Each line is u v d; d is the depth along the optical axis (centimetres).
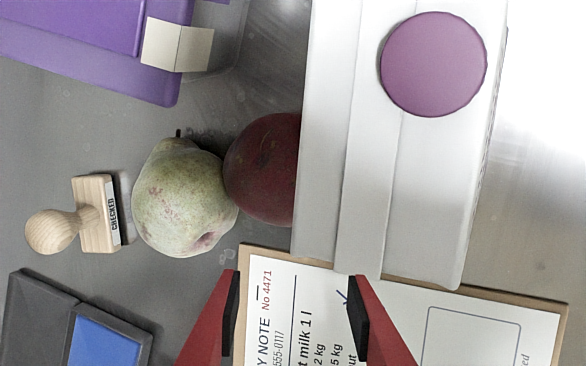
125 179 45.2
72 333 49.2
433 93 16.1
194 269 44.8
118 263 47.1
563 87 33.7
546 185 35.2
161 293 46.3
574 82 33.5
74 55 31.9
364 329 14.3
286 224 35.1
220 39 35.7
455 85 15.8
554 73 33.7
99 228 44.9
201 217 36.3
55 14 31.4
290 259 41.5
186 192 36.0
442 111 16.1
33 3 31.7
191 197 36.0
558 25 33.1
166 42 29.8
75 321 48.1
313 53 18.3
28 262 50.3
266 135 34.2
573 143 34.2
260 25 39.0
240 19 37.7
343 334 41.2
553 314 36.1
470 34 15.4
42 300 50.3
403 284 38.9
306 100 18.7
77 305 48.4
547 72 33.8
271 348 43.4
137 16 29.8
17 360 52.9
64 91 45.3
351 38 17.8
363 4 17.3
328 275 40.6
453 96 15.9
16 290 51.1
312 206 19.4
